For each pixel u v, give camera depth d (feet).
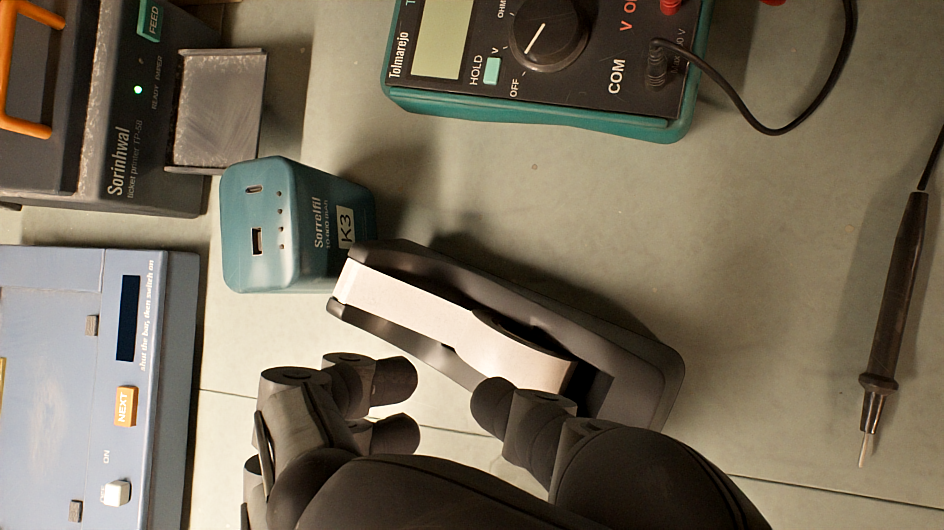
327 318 1.126
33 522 1.173
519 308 0.883
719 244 0.935
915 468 0.839
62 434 1.167
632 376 0.771
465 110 0.985
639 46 0.883
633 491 0.275
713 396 0.922
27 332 1.212
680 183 0.958
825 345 0.882
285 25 1.199
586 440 0.352
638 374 0.766
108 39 0.993
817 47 0.913
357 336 1.106
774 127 0.923
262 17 1.217
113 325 1.124
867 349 0.866
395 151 1.109
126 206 1.042
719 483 0.274
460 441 1.035
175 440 1.149
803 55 0.918
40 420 1.186
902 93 0.875
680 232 0.953
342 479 0.291
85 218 1.318
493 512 0.256
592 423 0.417
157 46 1.072
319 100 1.164
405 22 0.999
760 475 0.895
